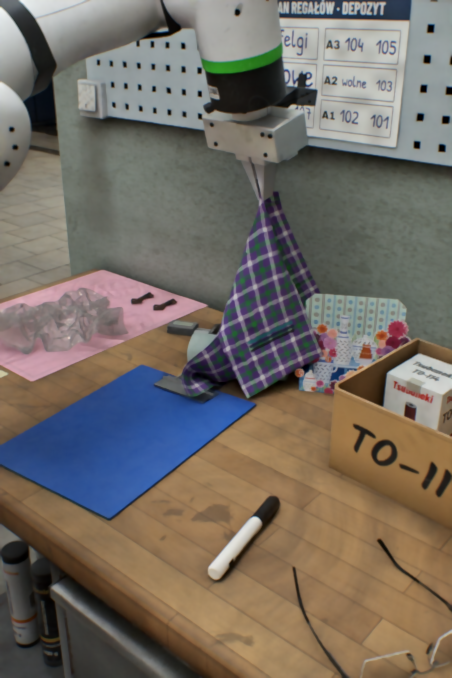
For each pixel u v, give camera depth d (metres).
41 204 5.539
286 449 0.958
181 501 0.857
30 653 1.447
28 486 0.883
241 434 0.991
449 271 1.066
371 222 1.126
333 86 1.068
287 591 0.727
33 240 4.701
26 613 1.423
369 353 1.079
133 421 1.015
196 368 1.078
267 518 0.814
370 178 1.102
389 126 1.029
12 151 0.565
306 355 1.084
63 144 1.567
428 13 0.944
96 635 0.904
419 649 0.662
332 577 0.745
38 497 0.863
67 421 1.014
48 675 1.400
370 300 1.068
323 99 1.086
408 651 0.622
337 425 0.890
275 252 1.024
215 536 0.801
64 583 0.891
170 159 1.369
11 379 1.133
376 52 1.007
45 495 0.867
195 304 1.416
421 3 0.946
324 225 1.186
